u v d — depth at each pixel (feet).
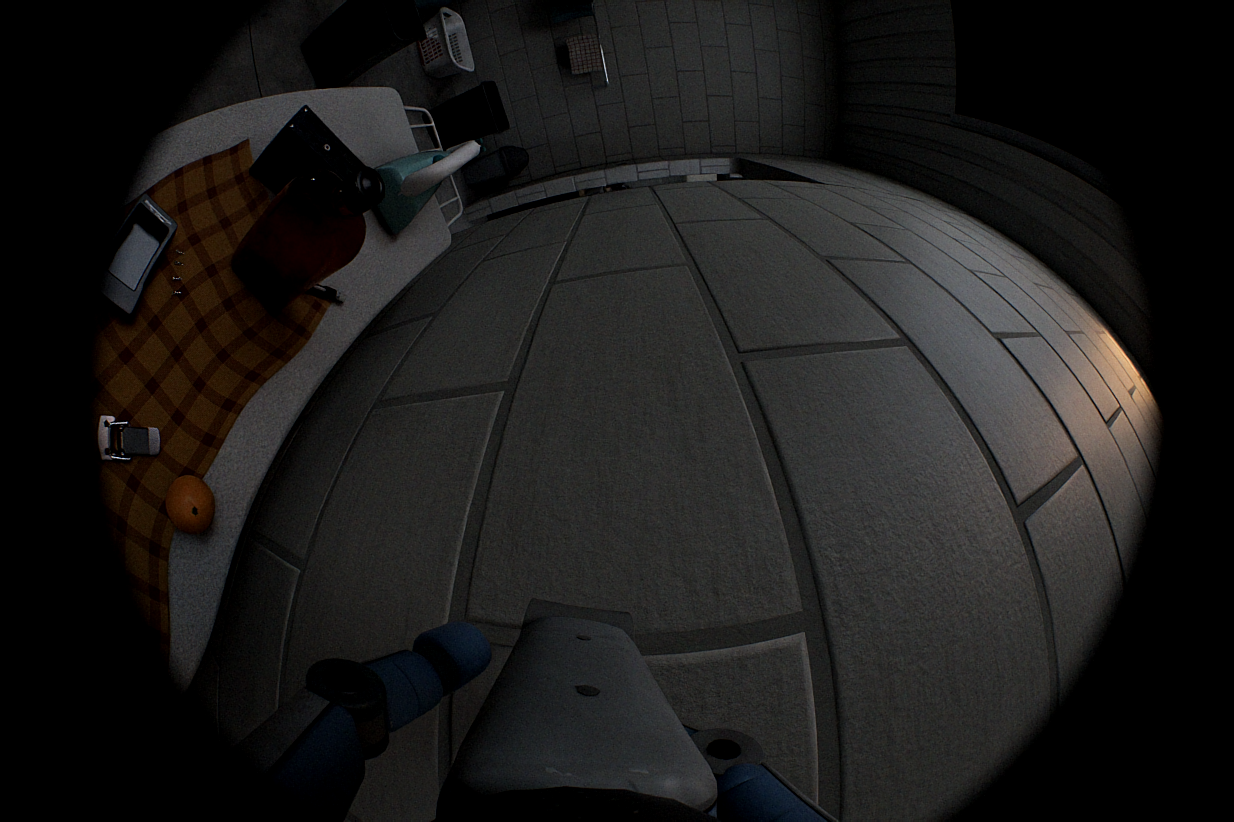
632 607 0.488
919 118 2.739
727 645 0.412
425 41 2.848
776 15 3.208
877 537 0.465
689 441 0.724
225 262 0.352
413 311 1.684
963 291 1.009
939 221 1.993
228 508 0.357
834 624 0.381
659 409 0.807
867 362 0.792
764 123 5.773
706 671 0.380
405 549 0.606
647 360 0.948
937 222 1.951
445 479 0.746
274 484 0.818
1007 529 0.326
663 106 5.685
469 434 0.849
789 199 2.253
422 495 0.717
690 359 0.923
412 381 1.112
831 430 0.665
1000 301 0.913
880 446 0.601
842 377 0.771
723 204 2.196
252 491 0.466
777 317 1.009
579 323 1.159
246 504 0.430
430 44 2.946
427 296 1.815
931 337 0.815
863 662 0.311
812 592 0.439
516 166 5.924
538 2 3.220
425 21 2.664
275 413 0.606
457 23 3.072
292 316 0.678
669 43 4.318
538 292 1.433
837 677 0.310
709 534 0.563
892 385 0.714
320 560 0.572
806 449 0.646
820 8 2.626
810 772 0.189
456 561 0.583
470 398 0.962
